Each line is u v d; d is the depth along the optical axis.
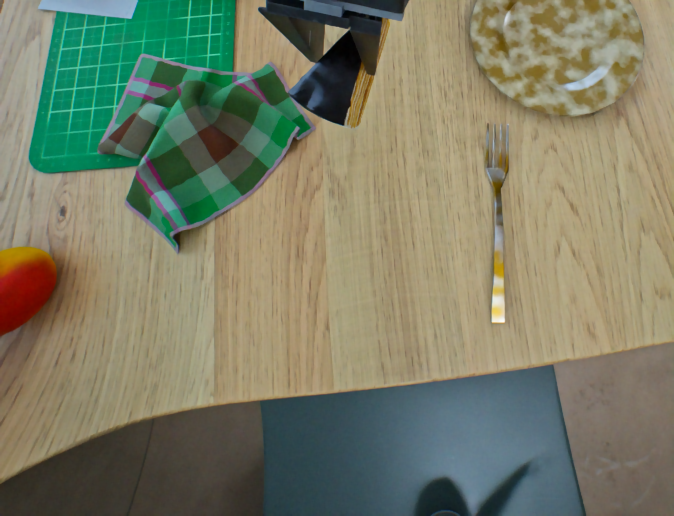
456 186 0.527
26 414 0.440
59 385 0.445
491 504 0.657
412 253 0.500
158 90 0.553
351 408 0.694
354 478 0.661
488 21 0.591
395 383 0.453
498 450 0.679
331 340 0.466
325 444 0.675
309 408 0.692
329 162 0.533
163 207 0.479
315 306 0.477
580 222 0.517
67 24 0.582
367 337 0.468
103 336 0.458
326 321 0.472
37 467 1.035
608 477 1.036
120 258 0.485
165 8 0.595
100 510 1.010
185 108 0.504
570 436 1.060
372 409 0.695
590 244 0.509
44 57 0.568
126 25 0.584
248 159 0.529
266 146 0.535
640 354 1.129
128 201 0.503
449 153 0.541
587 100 0.555
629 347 0.471
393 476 0.664
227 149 0.523
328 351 0.462
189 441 1.036
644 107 0.569
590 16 0.609
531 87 0.560
